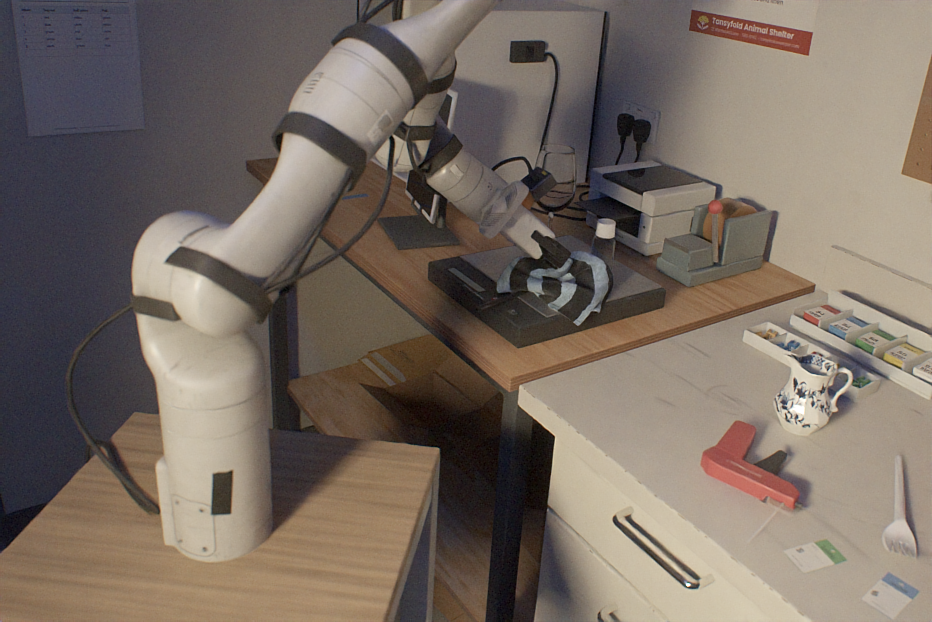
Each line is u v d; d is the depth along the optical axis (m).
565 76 1.884
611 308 1.340
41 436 1.897
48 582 0.745
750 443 1.054
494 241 1.633
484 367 1.229
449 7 0.810
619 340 1.309
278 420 2.185
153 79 1.775
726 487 0.995
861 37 1.440
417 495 0.907
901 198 1.431
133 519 0.829
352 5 1.985
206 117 1.871
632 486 1.000
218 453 0.746
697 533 0.922
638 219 1.627
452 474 1.901
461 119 1.756
